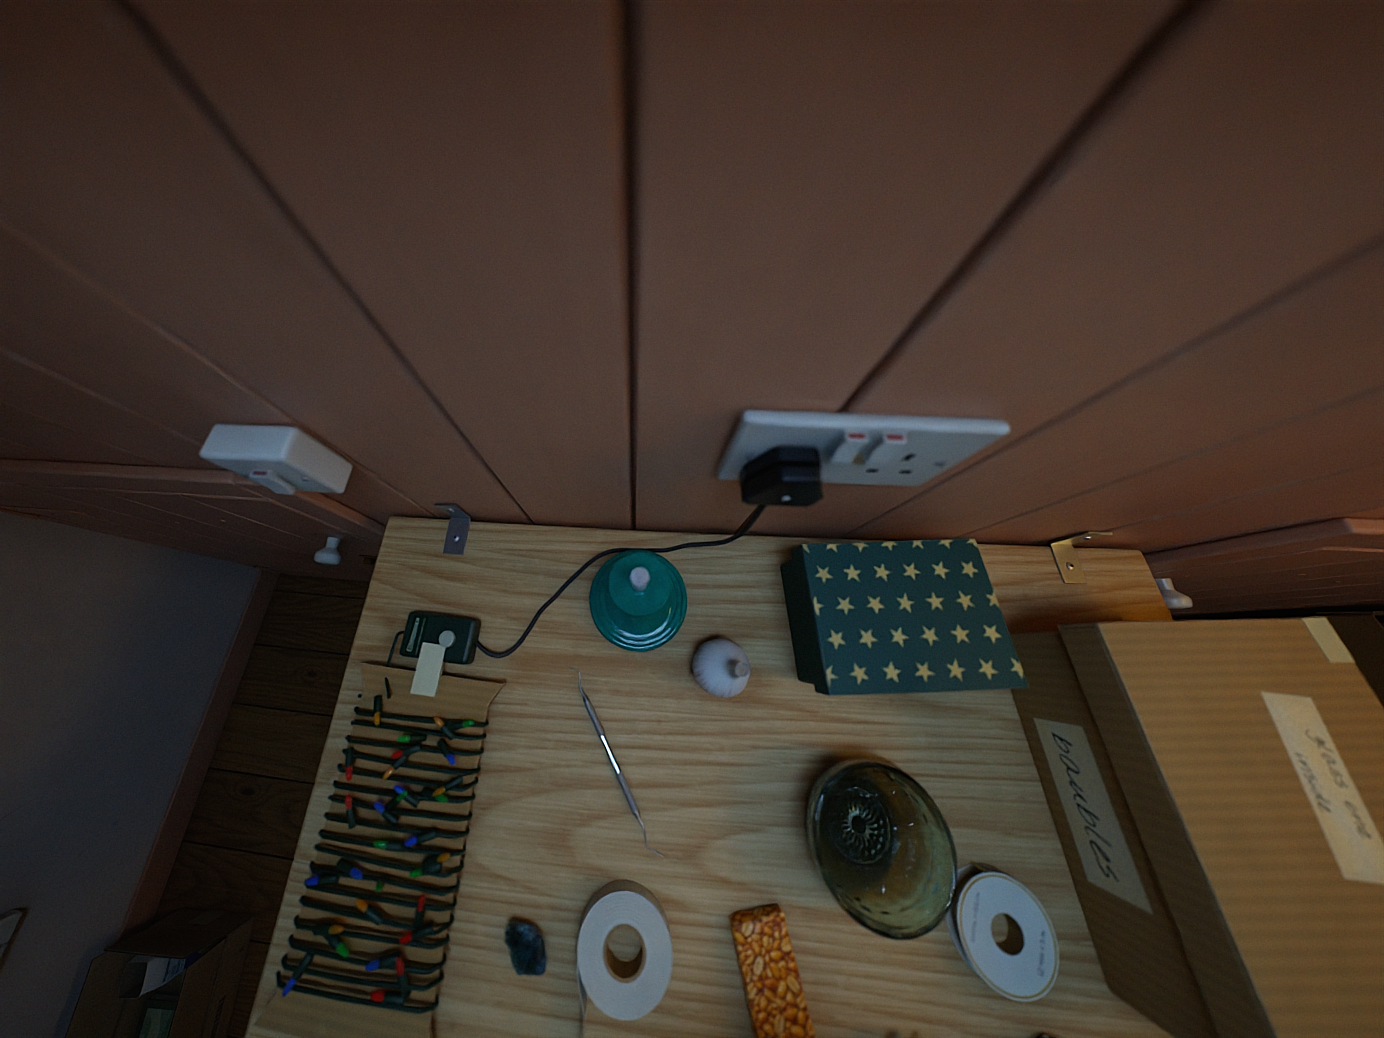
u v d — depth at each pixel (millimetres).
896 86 97
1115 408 209
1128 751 279
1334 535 327
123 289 177
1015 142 105
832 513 394
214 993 776
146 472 397
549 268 155
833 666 329
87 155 123
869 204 125
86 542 775
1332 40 81
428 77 101
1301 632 290
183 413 289
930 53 91
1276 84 88
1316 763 256
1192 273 134
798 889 327
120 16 93
